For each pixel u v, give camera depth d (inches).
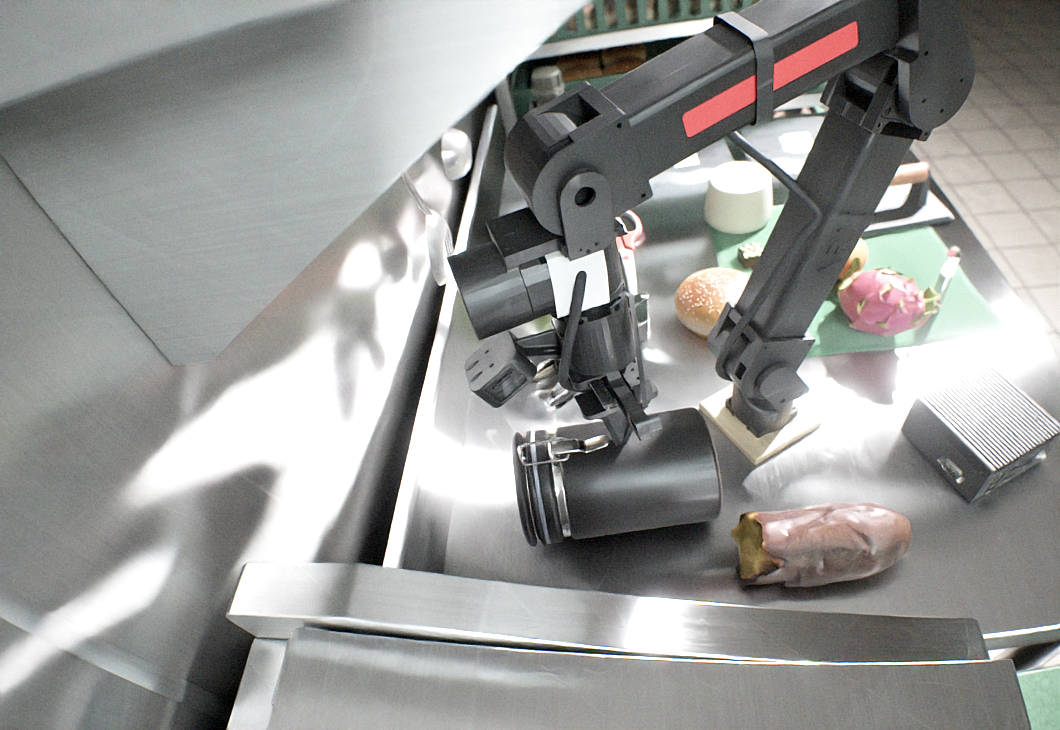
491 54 7.38
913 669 11.54
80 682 9.16
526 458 20.38
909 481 21.83
